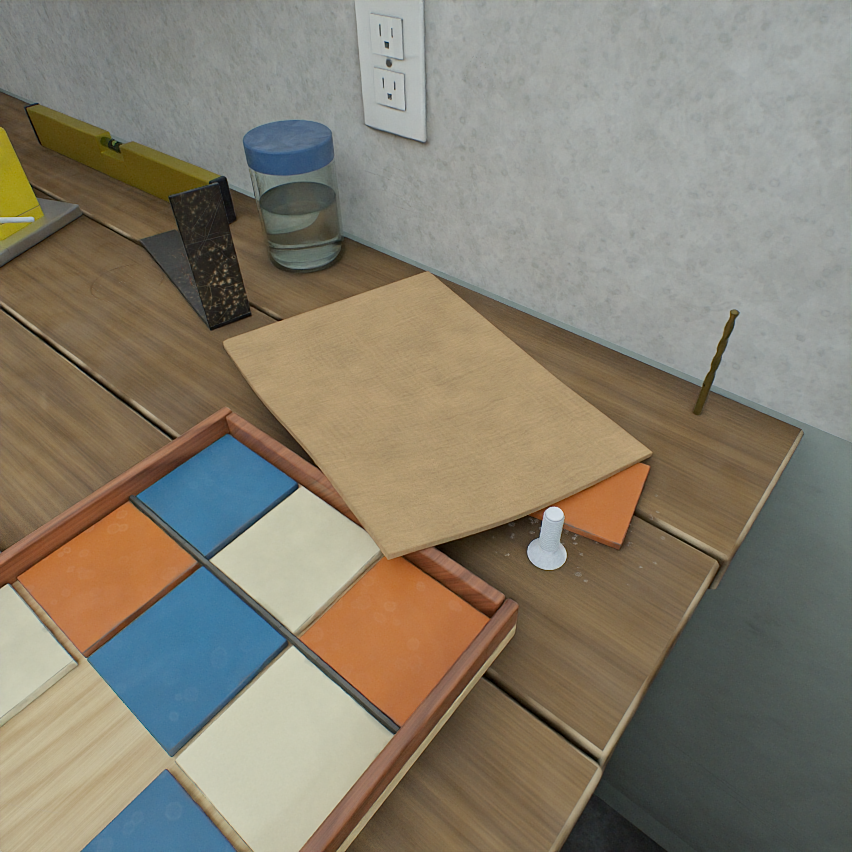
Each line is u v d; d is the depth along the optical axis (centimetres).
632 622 36.4
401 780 30.8
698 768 84.4
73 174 82.0
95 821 28.7
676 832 99.0
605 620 36.6
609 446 44.9
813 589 55.8
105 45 80.1
